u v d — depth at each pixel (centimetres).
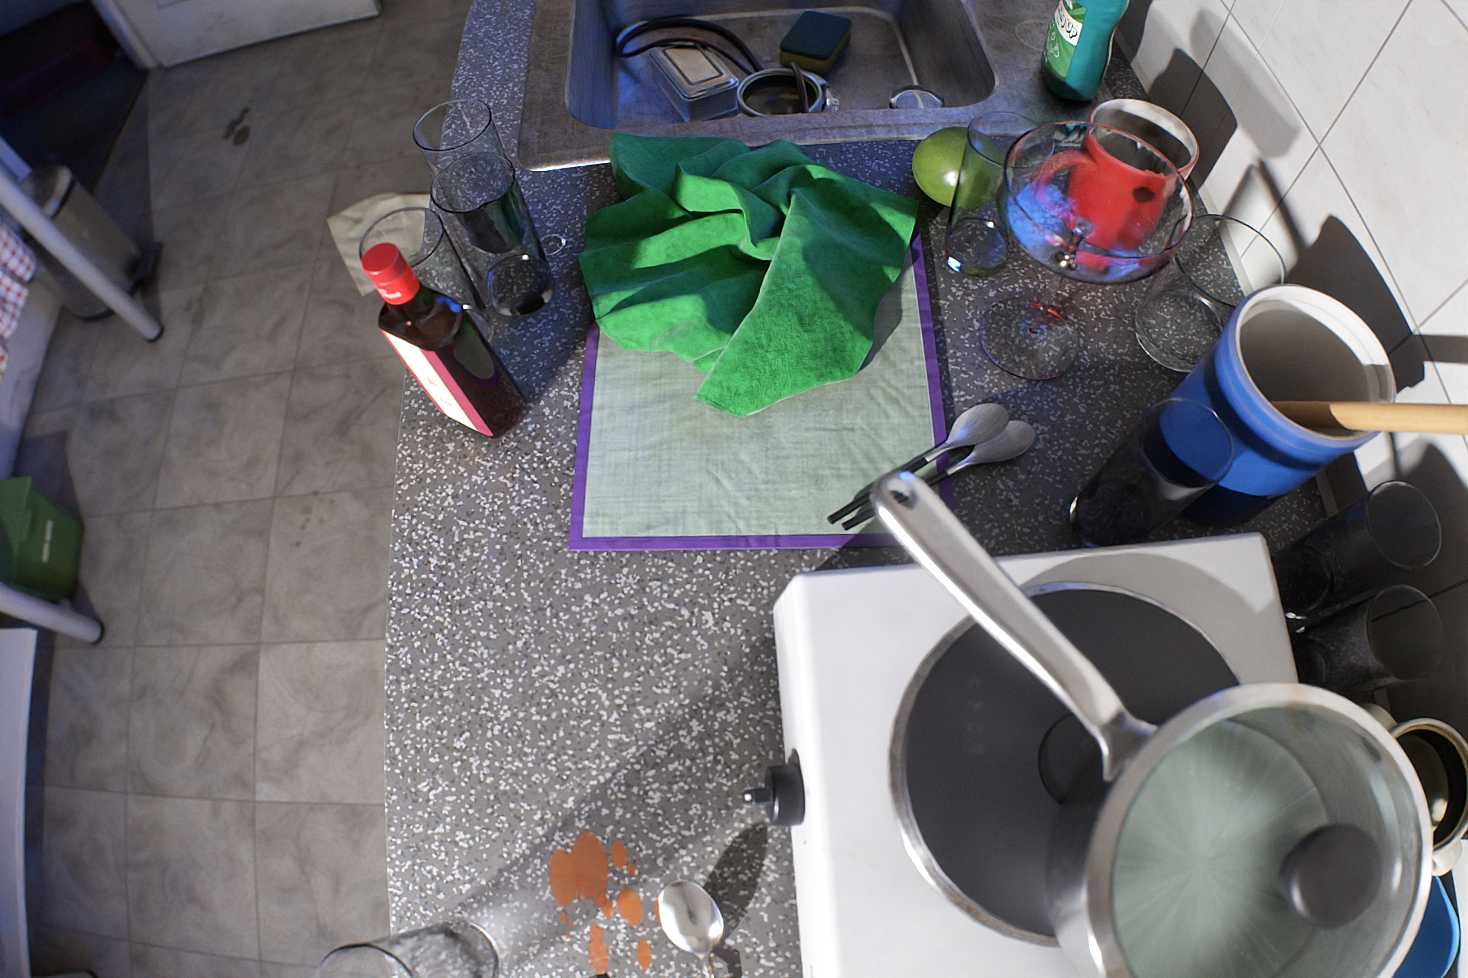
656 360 56.0
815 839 37.9
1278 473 41.8
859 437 53.3
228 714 136.4
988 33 69.3
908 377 54.9
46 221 129.2
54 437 161.7
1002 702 38.6
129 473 156.9
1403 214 39.3
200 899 122.6
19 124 214.7
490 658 48.8
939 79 81.7
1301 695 30.4
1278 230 52.5
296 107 199.7
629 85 89.9
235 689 138.2
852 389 54.6
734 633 49.0
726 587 50.1
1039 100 65.5
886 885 36.4
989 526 51.0
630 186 58.9
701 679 48.0
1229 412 41.2
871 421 53.7
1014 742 37.9
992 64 67.7
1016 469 52.5
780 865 43.7
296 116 198.1
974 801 36.9
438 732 47.1
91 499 154.8
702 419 54.1
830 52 86.9
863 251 57.5
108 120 207.7
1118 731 32.1
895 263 57.8
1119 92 66.3
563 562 51.1
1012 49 68.3
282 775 132.0
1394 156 38.9
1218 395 41.8
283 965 118.4
